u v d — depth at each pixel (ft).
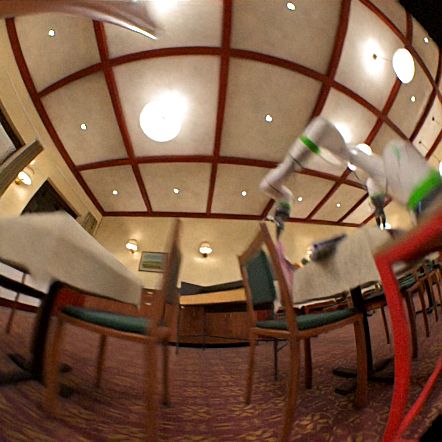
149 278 9.218
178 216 11.887
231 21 2.033
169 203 11.159
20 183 4.425
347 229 10.833
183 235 11.008
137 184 9.585
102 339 2.050
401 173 0.443
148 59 3.544
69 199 8.125
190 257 10.004
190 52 3.218
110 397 1.385
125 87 4.476
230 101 4.977
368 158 1.016
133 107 5.320
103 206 11.718
